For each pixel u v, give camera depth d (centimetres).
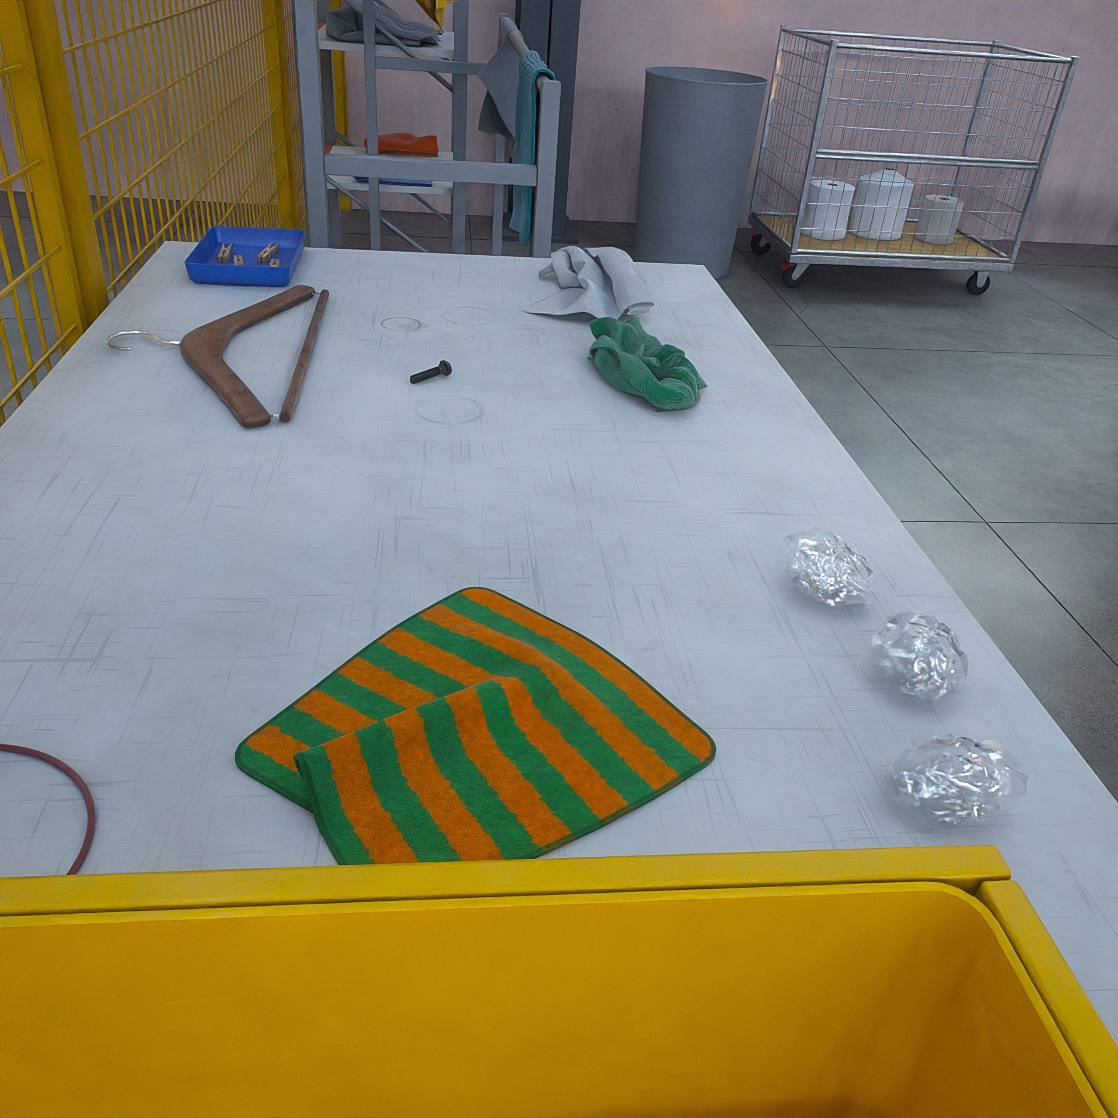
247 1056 35.1
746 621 76.3
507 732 63.1
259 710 63.9
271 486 88.9
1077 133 506.1
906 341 378.0
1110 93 497.1
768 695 68.9
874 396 327.7
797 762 63.4
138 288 131.6
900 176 435.1
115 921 30.7
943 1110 35.9
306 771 56.0
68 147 118.7
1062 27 478.2
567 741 63.1
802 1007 37.1
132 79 150.7
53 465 89.3
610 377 114.0
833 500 94.5
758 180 458.8
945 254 428.6
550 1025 36.0
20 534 79.3
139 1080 35.2
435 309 133.2
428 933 32.5
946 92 488.7
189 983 32.6
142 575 75.7
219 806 56.8
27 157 115.6
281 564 78.4
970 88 488.8
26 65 110.6
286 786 58.1
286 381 109.1
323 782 56.5
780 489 95.6
